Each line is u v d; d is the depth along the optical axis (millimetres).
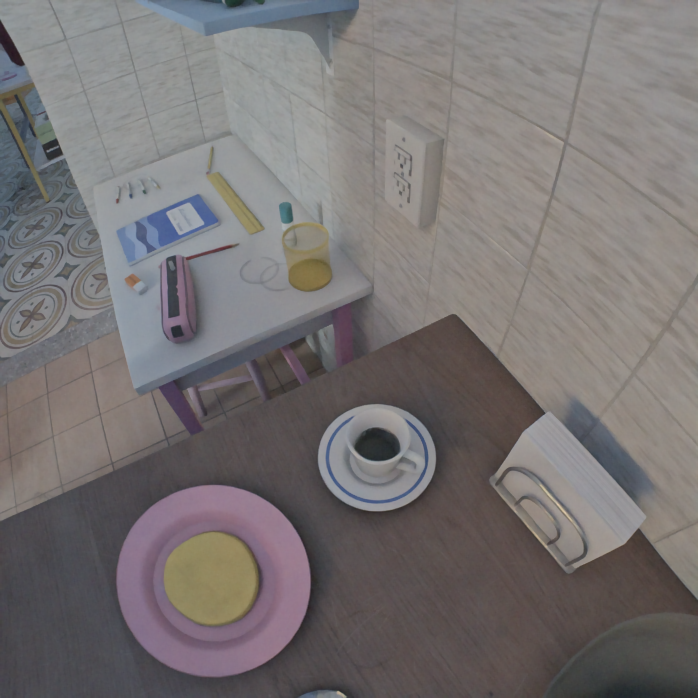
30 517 435
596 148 294
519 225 419
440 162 485
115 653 347
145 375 721
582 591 367
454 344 570
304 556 398
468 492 449
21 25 790
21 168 2729
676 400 312
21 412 1395
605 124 274
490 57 340
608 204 309
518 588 379
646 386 344
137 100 1078
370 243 759
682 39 199
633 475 390
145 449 1304
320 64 622
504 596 376
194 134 1250
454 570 398
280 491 461
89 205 1225
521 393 519
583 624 346
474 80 374
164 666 342
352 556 414
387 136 510
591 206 327
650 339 321
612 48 236
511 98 347
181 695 325
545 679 319
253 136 1110
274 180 1070
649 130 243
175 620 368
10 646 346
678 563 356
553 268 402
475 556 405
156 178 1129
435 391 529
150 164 1188
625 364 360
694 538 329
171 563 395
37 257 1967
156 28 951
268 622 362
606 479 337
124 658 344
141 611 363
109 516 442
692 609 340
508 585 382
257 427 510
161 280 790
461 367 548
